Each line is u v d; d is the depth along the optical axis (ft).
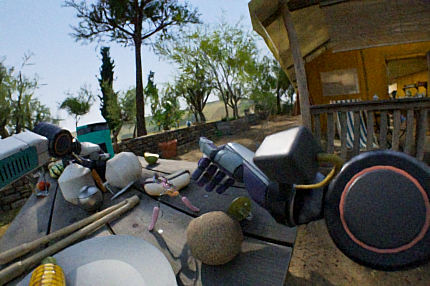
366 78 8.242
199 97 32.672
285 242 0.556
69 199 1.006
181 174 1.322
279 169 0.168
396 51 6.030
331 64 9.839
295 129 0.164
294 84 22.398
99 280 0.391
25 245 0.428
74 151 0.899
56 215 0.876
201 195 1.156
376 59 7.290
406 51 5.511
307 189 0.291
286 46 7.993
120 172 1.282
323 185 0.214
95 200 0.962
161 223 0.838
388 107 2.865
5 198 4.021
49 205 1.044
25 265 0.328
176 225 0.810
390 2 1.953
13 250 0.365
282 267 0.428
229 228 0.486
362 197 0.175
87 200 0.909
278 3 4.089
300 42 8.102
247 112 36.735
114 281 0.401
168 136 15.554
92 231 0.733
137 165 1.452
